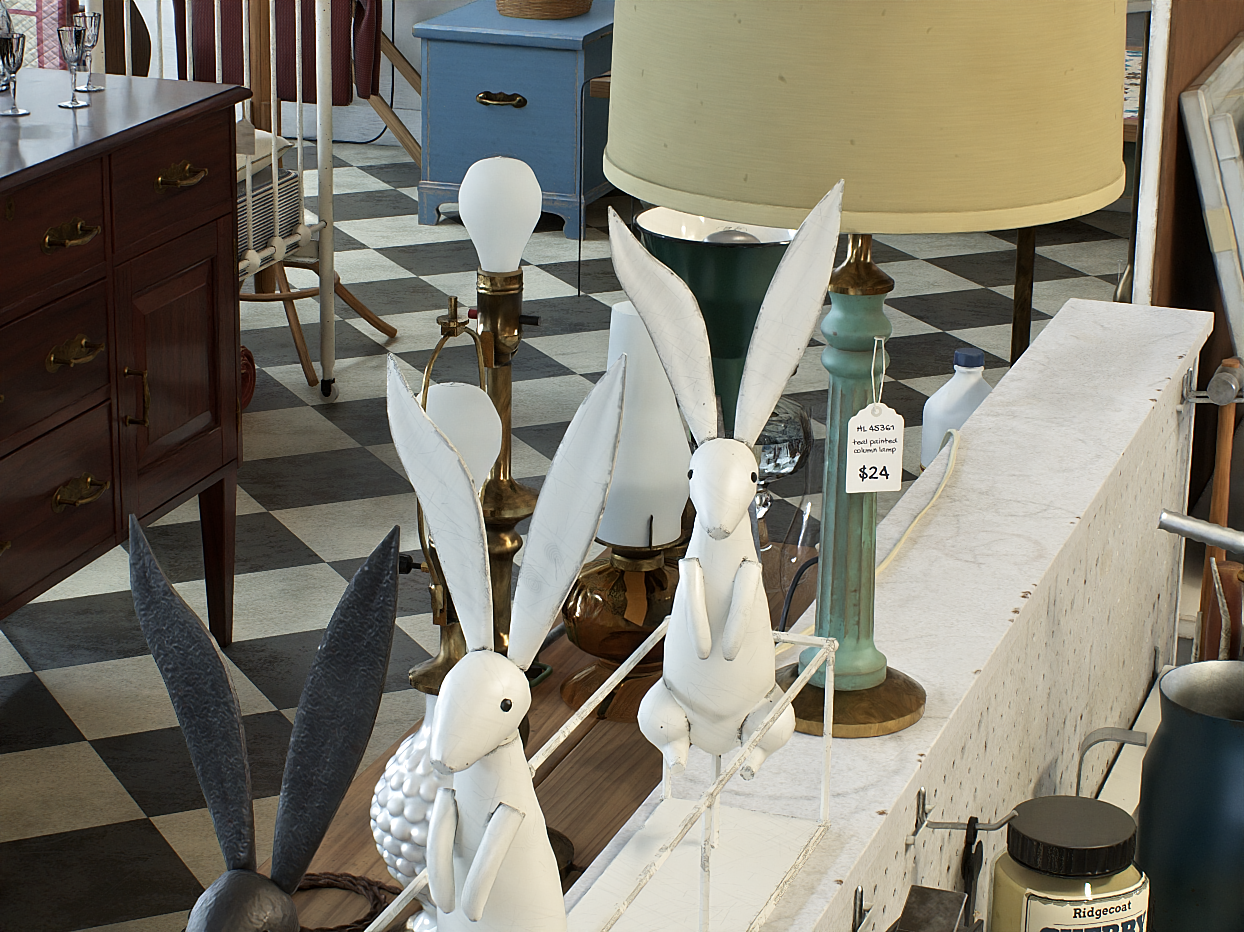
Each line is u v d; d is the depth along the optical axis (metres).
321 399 6.295
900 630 2.075
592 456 1.295
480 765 1.340
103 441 4.442
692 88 1.713
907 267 7.472
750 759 1.670
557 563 1.316
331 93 6.101
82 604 5.140
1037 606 2.245
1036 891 2.010
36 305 4.211
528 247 7.607
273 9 5.828
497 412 2.219
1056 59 1.699
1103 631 2.557
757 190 1.701
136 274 4.480
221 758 1.125
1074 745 2.482
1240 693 2.314
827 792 1.749
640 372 2.554
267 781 4.451
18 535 4.236
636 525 2.584
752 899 1.657
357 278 7.283
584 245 7.636
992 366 6.634
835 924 1.744
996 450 2.469
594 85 5.666
